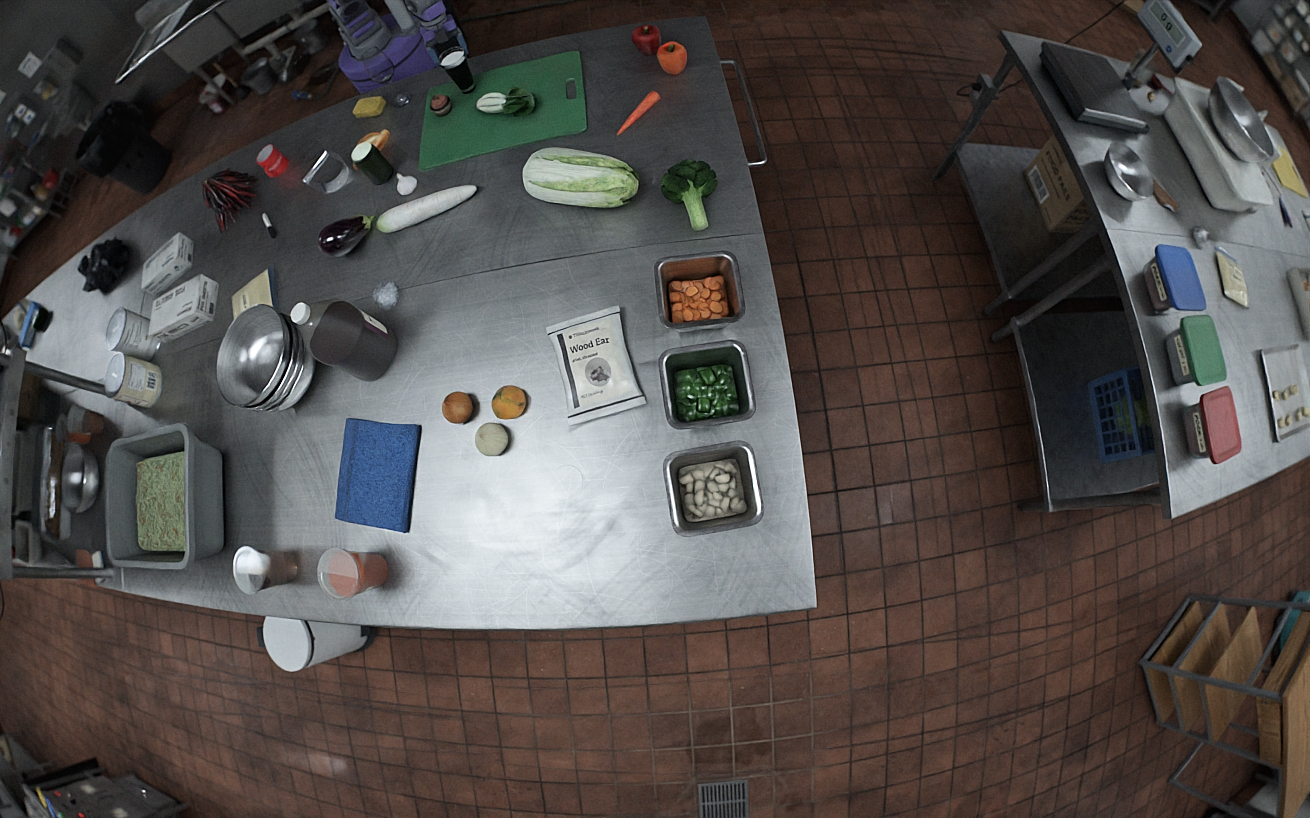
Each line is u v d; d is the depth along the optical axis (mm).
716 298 1090
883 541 1807
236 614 2136
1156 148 1010
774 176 2143
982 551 1731
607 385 1076
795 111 2197
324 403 1223
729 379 1056
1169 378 906
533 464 1114
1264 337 830
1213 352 784
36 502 1423
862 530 1828
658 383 1108
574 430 1115
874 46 2223
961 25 2191
